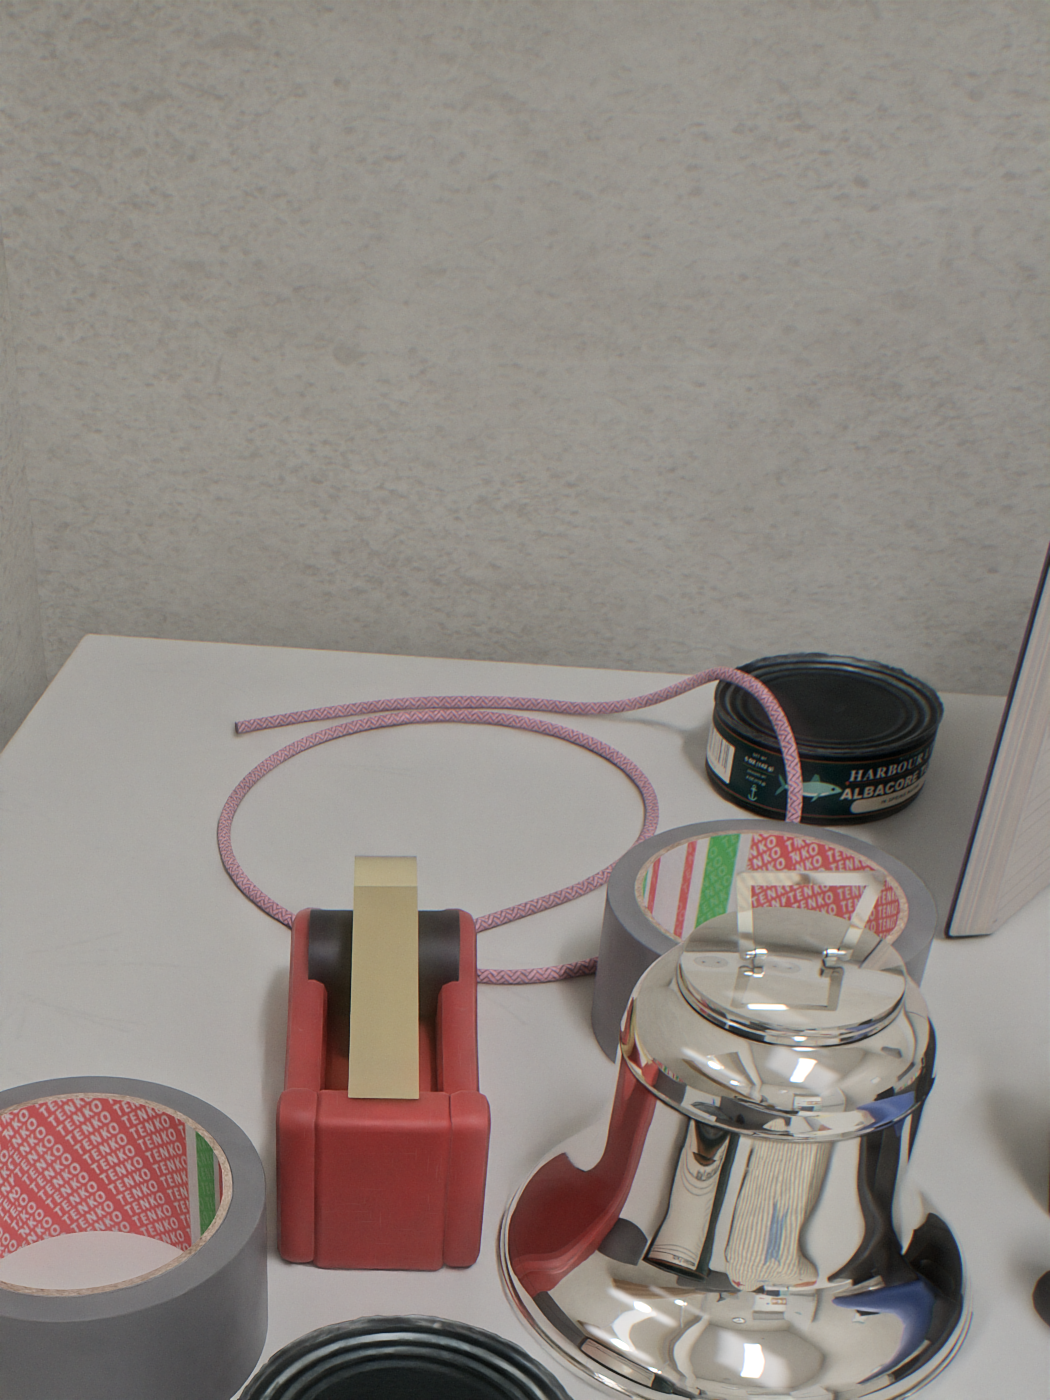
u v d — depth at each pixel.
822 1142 0.439
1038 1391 0.478
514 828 0.709
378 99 0.727
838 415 0.758
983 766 0.729
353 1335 0.462
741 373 0.757
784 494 0.784
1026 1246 0.520
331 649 0.883
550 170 0.727
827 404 0.757
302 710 0.794
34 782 0.755
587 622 0.842
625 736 0.762
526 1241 0.510
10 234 0.796
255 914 0.671
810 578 0.804
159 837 0.717
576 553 0.823
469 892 0.676
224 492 0.846
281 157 0.749
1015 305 0.716
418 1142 0.490
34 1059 0.609
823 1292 0.467
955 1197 0.537
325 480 0.831
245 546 0.861
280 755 0.754
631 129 0.711
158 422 0.833
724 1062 0.439
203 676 0.824
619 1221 0.484
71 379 0.831
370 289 0.773
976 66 0.670
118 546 0.877
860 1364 0.468
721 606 0.822
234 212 0.767
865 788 0.686
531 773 0.742
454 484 0.817
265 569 0.865
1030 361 0.728
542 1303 0.497
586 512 0.810
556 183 0.730
